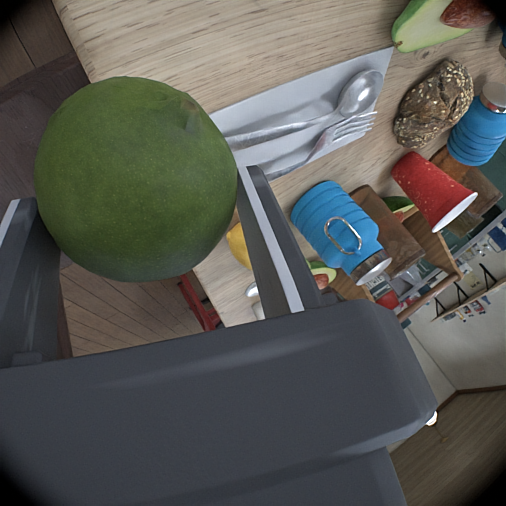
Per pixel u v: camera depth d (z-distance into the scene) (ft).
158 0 0.400
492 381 12.218
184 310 8.072
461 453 9.618
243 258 0.976
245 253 0.961
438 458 10.465
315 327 0.165
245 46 0.539
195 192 0.241
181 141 0.232
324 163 1.043
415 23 0.615
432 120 1.003
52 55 2.174
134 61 0.456
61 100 1.238
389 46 0.731
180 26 0.449
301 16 0.544
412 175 1.337
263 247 0.263
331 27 0.599
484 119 1.185
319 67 0.677
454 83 0.896
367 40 0.681
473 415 11.670
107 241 0.237
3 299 0.209
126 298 5.909
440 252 2.057
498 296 10.114
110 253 0.246
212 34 0.488
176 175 0.228
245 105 0.647
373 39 0.687
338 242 1.040
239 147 0.707
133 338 7.692
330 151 0.988
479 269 10.424
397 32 0.633
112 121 0.211
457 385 14.909
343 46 0.660
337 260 1.077
